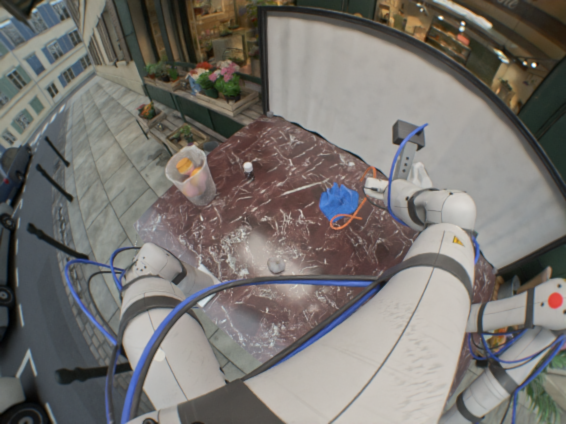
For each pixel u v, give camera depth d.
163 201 0.757
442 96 0.407
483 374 0.134
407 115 0.568
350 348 0.057
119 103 2.925
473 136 0.413
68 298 1.181
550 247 0.219
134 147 2.137
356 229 0.715
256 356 0.518
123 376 0.956
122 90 3.309
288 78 0.761
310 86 0.736
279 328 0.561
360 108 0.679
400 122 0.314
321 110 0.825
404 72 0.445
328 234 0.705
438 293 0.072
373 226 0.722
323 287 0.621
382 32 0.348
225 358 1.177
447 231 0.129
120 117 2.585
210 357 0.132
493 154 0.378
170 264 0.336
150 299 0.146
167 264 0.329
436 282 0.080
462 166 0.527
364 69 0.532
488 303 0.229
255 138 0.923
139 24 1.201
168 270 0.332
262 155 0.870
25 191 1.962
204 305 0.576
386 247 0.684
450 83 0.350
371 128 0.724
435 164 0.608
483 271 0.619
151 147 2.112
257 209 0.745
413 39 0.303
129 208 1.708
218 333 1.260
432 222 0.182
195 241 0.682
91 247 1.494
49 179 1.219
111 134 2.353
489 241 0.589
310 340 0.100
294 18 0.482
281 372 0.055
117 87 3.549
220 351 1.204
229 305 0.588
